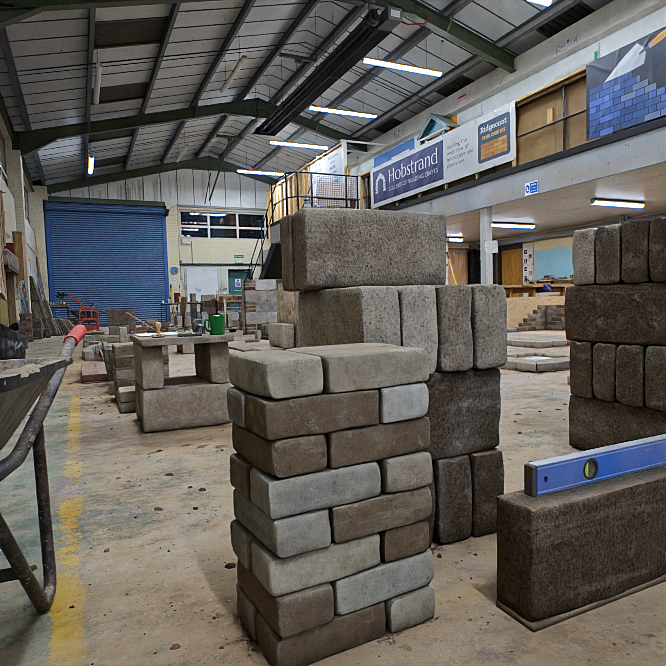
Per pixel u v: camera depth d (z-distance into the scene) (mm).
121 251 19179
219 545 1375
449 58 11489
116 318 12720
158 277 19748
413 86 12885
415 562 1009
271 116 13438
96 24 9020
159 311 19813
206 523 1517
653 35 6627
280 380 868
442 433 1328
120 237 19144
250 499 973
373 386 952
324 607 912
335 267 1425
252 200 21209
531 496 1040
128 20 9070
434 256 1550
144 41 10070
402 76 12538
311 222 1393
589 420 2070
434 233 1547
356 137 15982
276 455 869
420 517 1009
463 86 12524
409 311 1258
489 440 1389
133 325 12887
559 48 9750
